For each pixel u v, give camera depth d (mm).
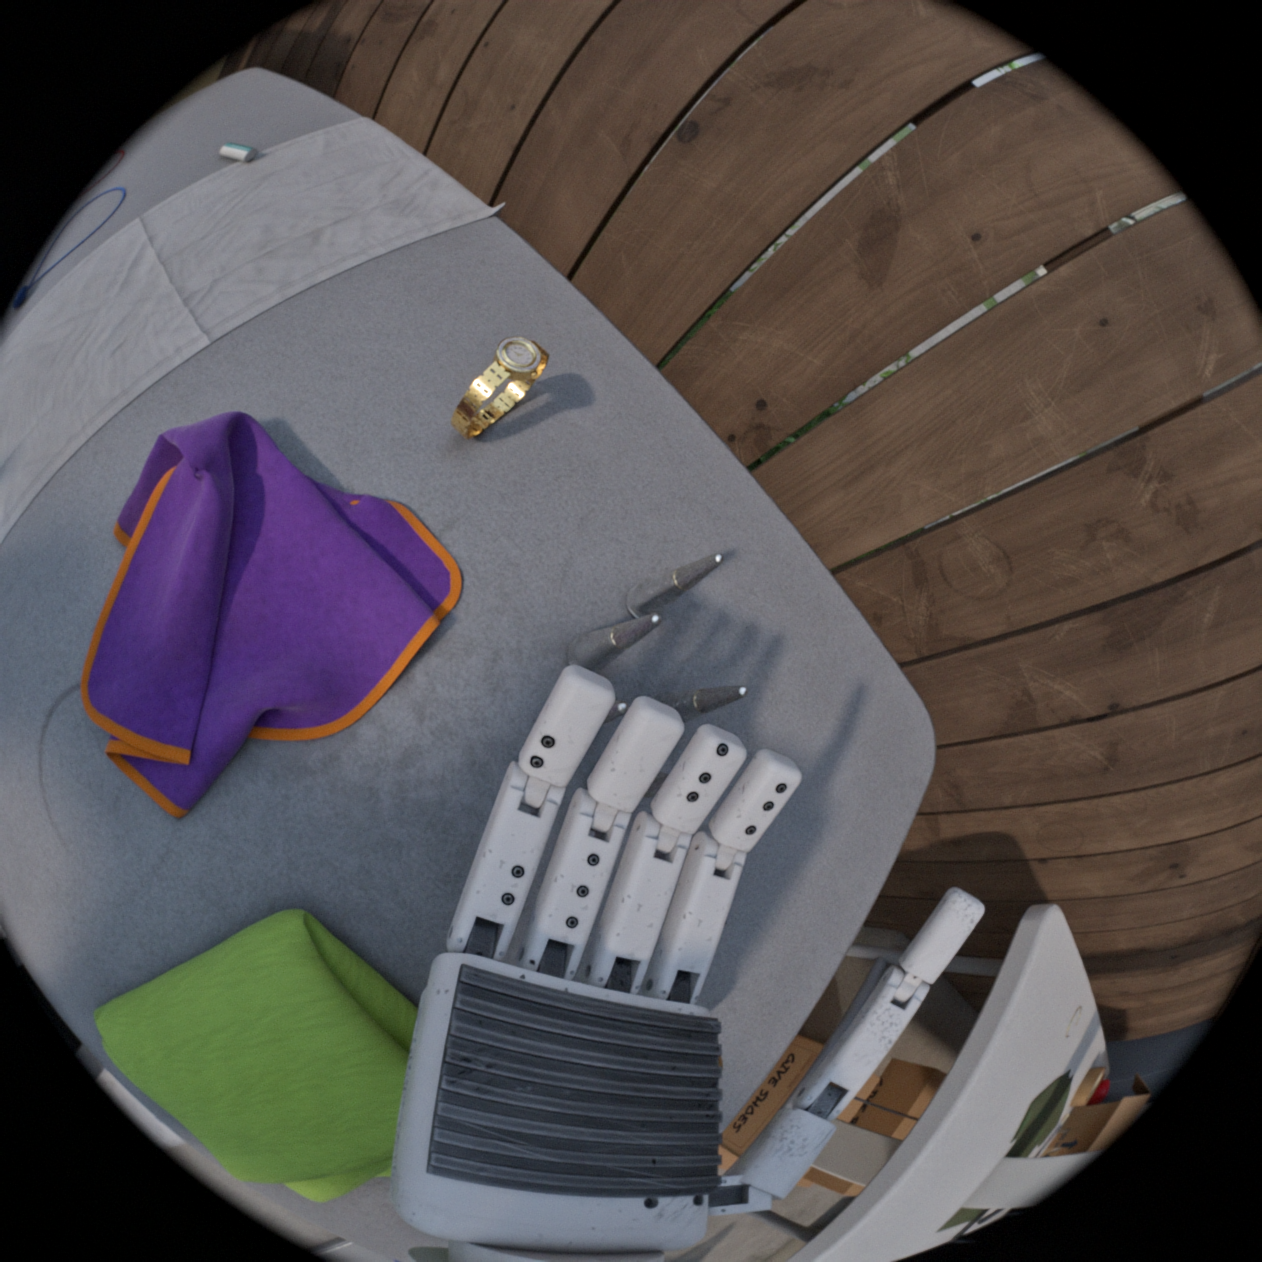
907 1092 913
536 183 485
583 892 142
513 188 503
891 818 382
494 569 289
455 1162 73
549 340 343
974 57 155
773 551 386
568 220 504
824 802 355
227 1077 129
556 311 352
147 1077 100
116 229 186
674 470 362
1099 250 230
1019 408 375
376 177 310
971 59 160
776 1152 104
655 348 568
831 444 523
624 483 341
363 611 248
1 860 102
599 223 490
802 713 363
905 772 401
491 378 255
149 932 159
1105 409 317
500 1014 108
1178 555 329
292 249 268
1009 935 871
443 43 353
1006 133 209
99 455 191
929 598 564
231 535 225
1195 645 352
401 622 251
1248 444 206
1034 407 364
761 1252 839
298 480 234
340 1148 138
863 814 369
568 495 321
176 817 185
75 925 130
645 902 148
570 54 335
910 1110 856
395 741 246
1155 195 134
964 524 482
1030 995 451
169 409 217
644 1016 123
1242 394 186
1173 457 288
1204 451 257
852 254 378
